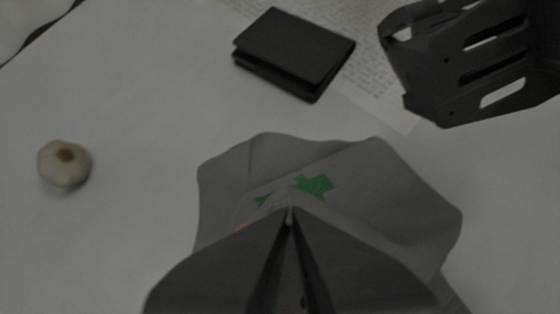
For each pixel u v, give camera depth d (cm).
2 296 32.8
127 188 36.4
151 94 41.0
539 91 17.9
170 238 33.8
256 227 11.5
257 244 10.1
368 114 37.3
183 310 6.9
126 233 34.4
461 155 34.5
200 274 8.1
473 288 29.5
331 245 9.9
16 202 36.9
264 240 10.4
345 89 38.7
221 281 7.8
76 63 44.3
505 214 31.7
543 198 31.9
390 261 8.7
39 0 45.2
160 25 45.4
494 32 17.4
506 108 17.5
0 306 32.4
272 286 11.6
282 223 12.3
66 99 42.0
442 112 16.2
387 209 30.3
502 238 30.9
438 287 28.8
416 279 7.7
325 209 20.0
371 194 30.5
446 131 35.7
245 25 43.9
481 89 16.5
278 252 11.6
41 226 35.5
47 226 35.4
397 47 16.8
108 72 43.0
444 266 30.5
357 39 41.4
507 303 28.6
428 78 15.7
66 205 36.2
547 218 31.1
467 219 31.9
